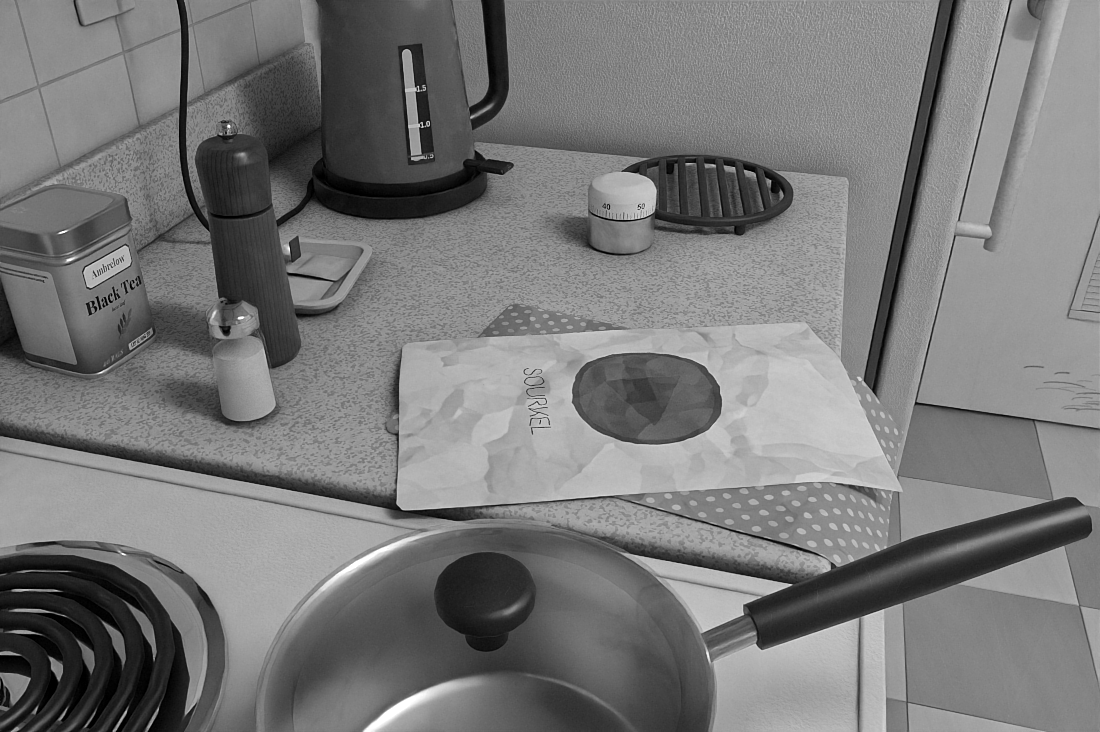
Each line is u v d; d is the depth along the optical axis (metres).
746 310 0.817
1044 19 1.012
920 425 2.264
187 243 0.925
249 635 0.531
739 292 0.844
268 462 0.641
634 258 0.900
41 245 0.669
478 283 0.857
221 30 1.003
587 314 0.810
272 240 0.700
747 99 1.094
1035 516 0.407
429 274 0.872
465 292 0.843
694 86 1.103
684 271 0.878
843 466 0.638
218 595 0.556
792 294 0.841
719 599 0.555
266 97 1.080
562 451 0.647
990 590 1.819
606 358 0.727
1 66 0.741
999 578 1.845
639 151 1.158
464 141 0.993
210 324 0.638
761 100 1.091
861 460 0.649
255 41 1.065
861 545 0.593
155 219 0.924
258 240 0.690
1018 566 1.872
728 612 0.546
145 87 0.902
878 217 1.122
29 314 0.712
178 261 0.892
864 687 0.499
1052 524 0.405
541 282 0.859
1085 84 1.888
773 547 0.573
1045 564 1.877
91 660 0.515
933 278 1.141
